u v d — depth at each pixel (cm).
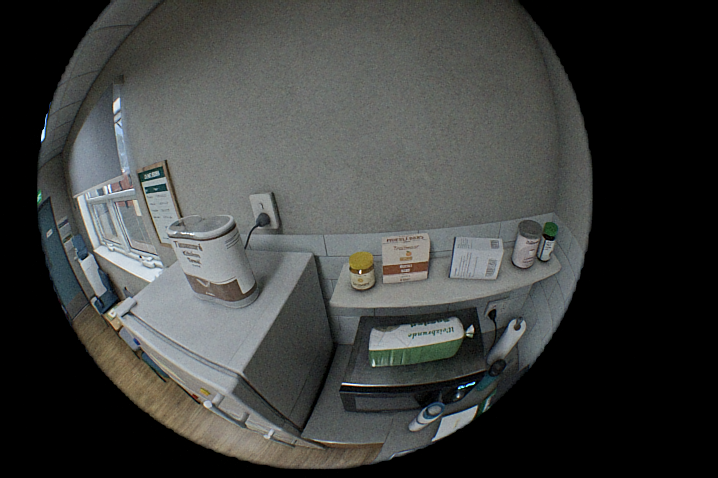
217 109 74.9
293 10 56.6
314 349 71.8
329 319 91.9
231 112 73.8
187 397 115.0
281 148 72.9
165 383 124.0
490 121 51.2
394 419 47.2
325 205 74.8
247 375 36.4
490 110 50.1
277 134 71.7
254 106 70.8
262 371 41.5
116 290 214.9
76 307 169.8
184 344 41.4
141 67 79.8
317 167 71.5
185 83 75.3
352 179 69.6
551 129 41.7
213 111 75.6
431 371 47.1
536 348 29.9
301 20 57.3
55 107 62.7
